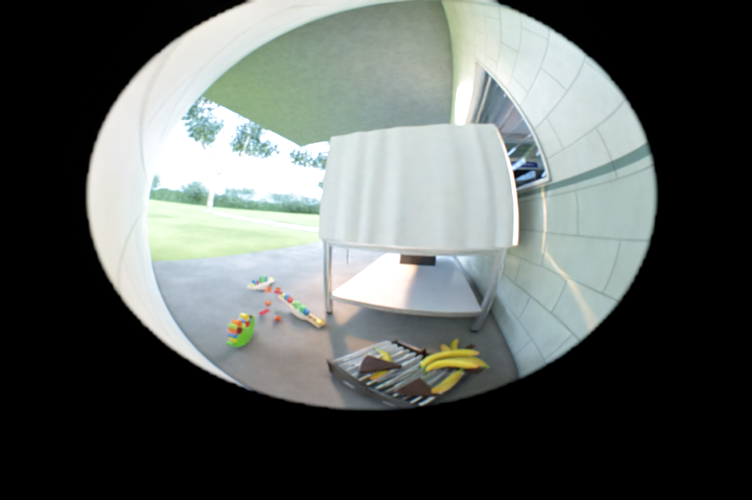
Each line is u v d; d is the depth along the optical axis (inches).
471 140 27.87
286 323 22.97
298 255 89.11
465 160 27.98
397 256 75.27
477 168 26.69
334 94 77.80
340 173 36.45
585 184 9.72
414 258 60.42
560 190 14.95
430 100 79.63
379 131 34.97
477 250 24.69
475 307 22.47
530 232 22.61
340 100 84.35
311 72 56.41
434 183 28.72
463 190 27.00
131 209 4.22
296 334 19.41
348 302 30.15
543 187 19.40
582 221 10.00
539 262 17.29
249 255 72.27
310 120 107.89
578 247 9.64
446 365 6.02
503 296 24.34
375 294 33.43
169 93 2.55
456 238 25.23
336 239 33.50
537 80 10.92
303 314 26.54
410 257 61.04
